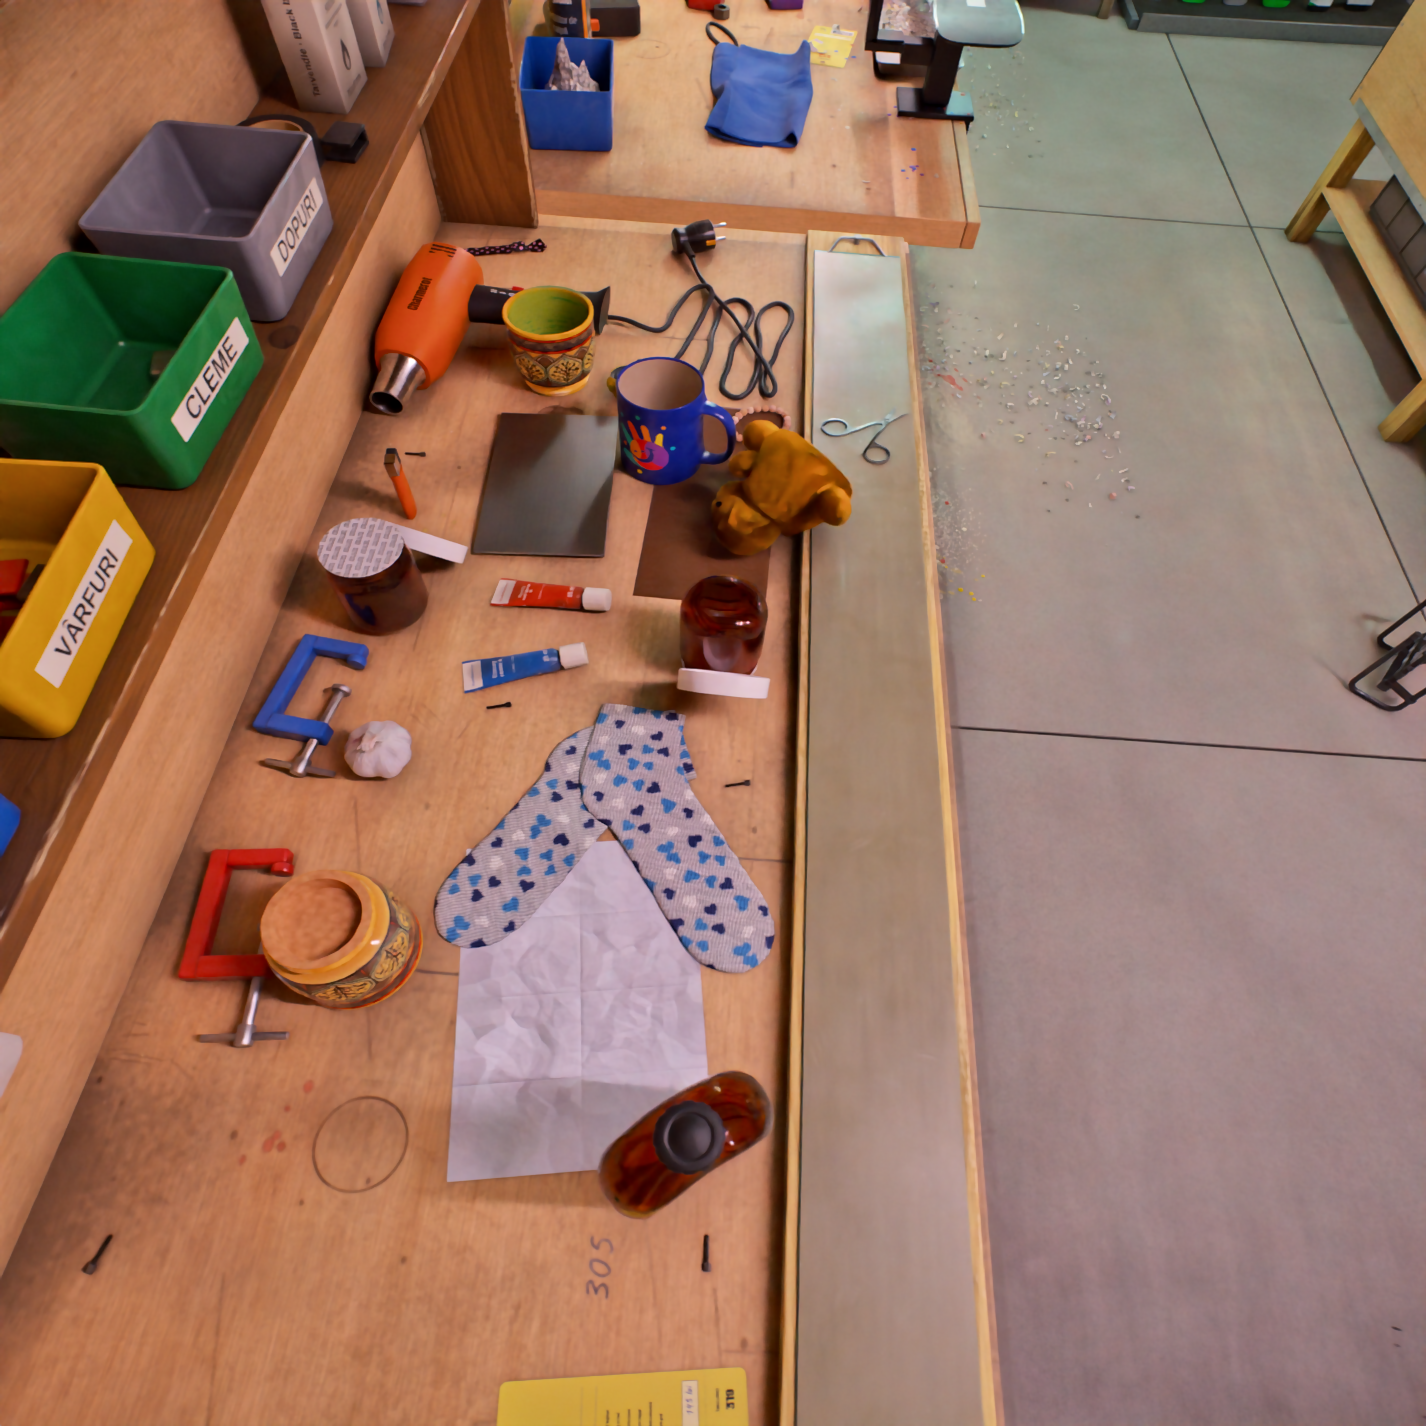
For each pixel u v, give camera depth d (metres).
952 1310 0.518
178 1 0.587
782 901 0.666
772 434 0.784
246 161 0.567
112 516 0.404
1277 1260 1.321
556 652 0.753
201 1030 0.601
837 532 0.835
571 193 1.162
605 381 0.964
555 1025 0.612
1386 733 1.824
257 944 0.632
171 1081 0.583
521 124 1.001
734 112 1.249
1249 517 2.135
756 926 0.651
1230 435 2.289
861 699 0.739
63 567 0.373
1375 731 1.825
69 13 0.498
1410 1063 1.479
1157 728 1.806
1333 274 2.696
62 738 0.390
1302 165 3.033
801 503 0.771
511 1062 0.598
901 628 0.779
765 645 0.789
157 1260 0.532
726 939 0.645
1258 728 1.817
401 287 0.924
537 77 1.258
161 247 0.497
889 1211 0.543
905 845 0.672
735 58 1.356
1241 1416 1.224
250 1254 0.535
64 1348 0.510
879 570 0.813
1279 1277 1.310
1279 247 2.763
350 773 0.706
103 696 0.402
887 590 0.801
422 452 0.890
